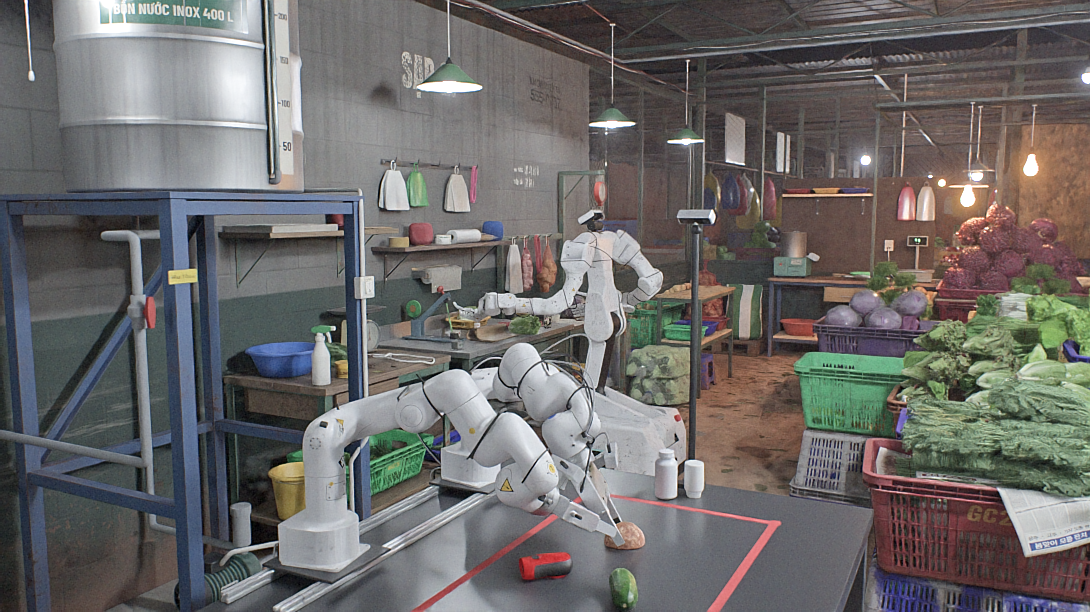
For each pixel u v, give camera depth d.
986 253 6.026
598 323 4.421
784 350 8.795
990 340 3.517
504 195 5.519
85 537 3.011
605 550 1.777
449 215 4.963
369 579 1.640
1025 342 3.892
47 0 2.795
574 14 8.197
